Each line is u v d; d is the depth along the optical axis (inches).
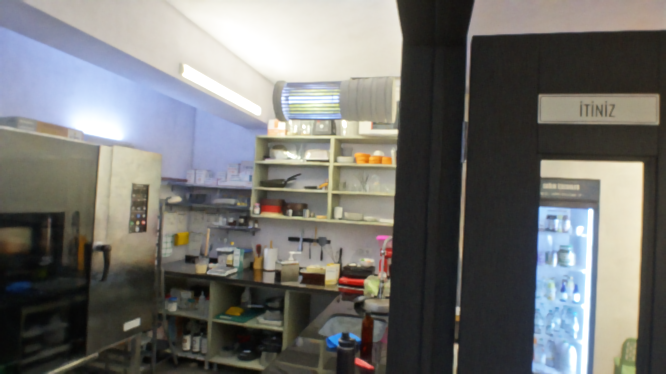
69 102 111.05
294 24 100.50
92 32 71.74
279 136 147.17
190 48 101.41
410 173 37.03
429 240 35.89
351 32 103.56
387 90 61.96
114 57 83.21
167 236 152.99
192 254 168.97
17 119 67.88
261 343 148.12
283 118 69.23
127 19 79.90
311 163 143.68
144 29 84.83
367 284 131.56
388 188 148.60
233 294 151.90
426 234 36.40
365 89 63.12
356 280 132.82
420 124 37.01
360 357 72.42
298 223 157.39
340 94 64.21
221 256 155.51
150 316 89.54
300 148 152.94
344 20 96.79
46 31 70.36
